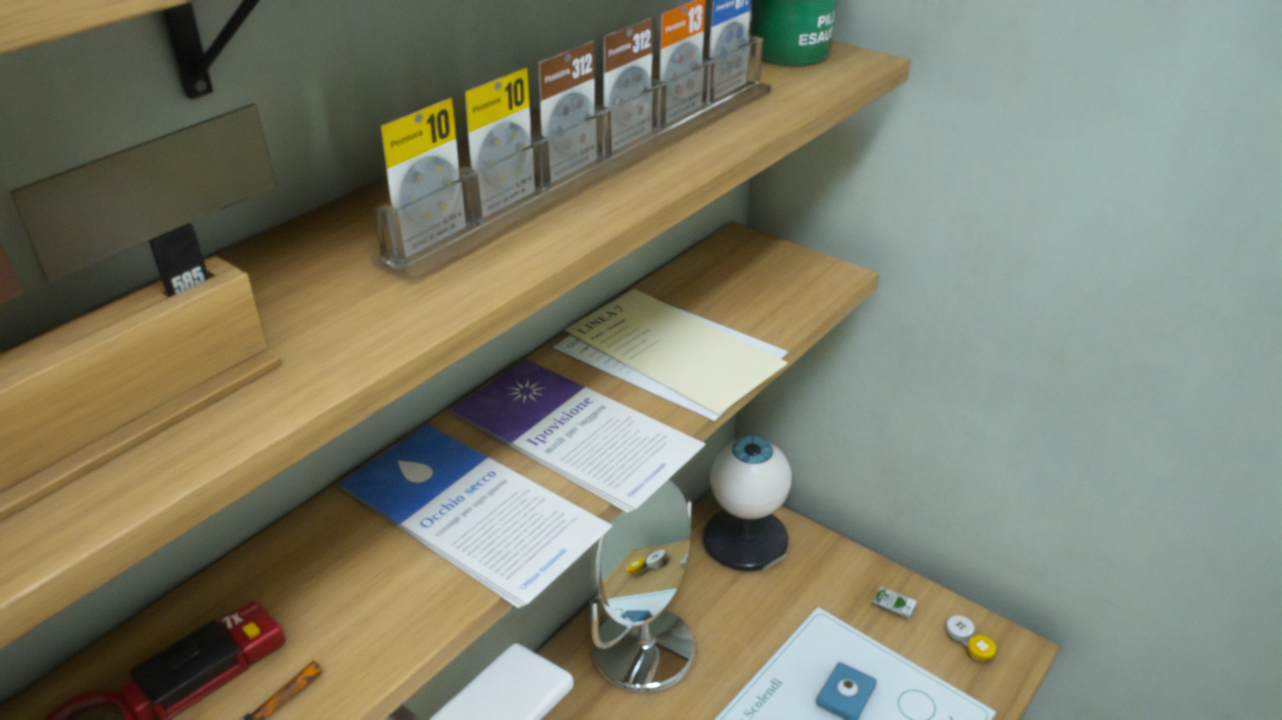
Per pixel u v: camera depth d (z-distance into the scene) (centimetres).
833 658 120.5
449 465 85.5
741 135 82.6
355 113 72.8
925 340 116.8
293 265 66.1
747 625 124.9
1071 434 110.3
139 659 69.8
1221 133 86.7
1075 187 97.2
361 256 67.0
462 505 81.6
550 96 70.7
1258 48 81.8
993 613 126.1
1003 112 98.2
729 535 135.2
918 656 120.9
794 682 117.7
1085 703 127.2
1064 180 97.5
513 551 77.6
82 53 56.3
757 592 129.1
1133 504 109.4
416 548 78.4
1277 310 90.5
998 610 129.2
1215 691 113.9
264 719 66.0
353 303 62.4
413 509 81.3
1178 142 89.3
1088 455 110.2
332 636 71.5
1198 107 86.9
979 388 115.1
